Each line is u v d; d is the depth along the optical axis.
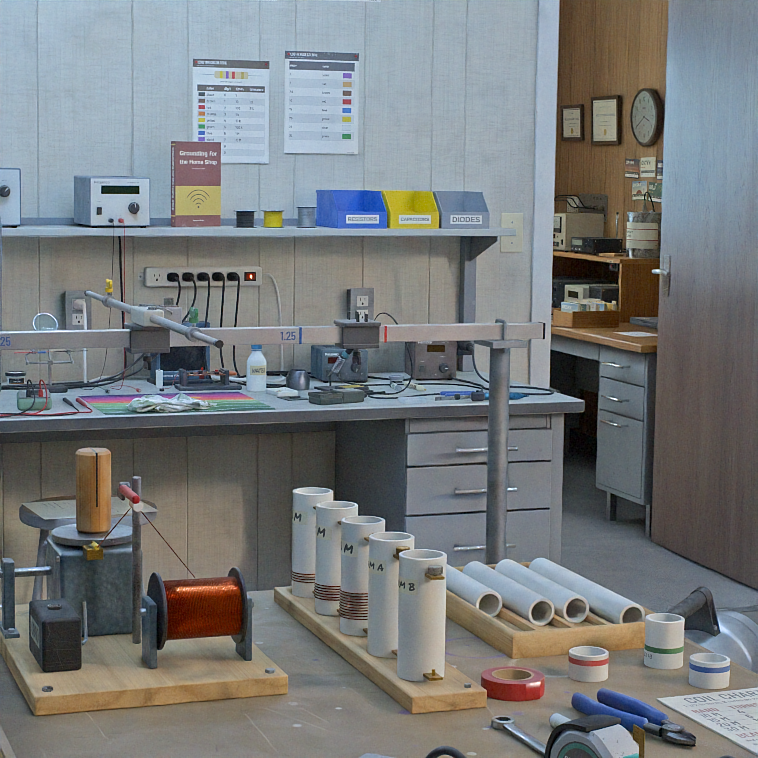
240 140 4.981
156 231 4.681
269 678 1.823
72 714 1.755
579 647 1.923
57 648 1.823
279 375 5.087
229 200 4.994
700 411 6.376
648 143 8.124
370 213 4.874
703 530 6.375
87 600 1.956
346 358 4.756
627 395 6.929
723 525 6.235
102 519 1.984
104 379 4.758
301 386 4.755
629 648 2.021
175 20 4.886
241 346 5.055
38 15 4.763
